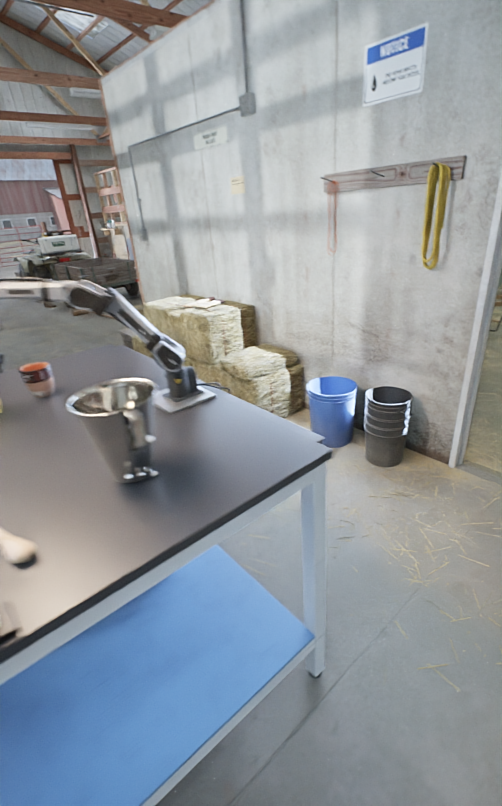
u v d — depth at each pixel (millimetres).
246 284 3011
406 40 1687
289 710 1222
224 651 1159
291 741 1151
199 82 2646
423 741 1129
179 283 3713
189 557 733
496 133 1573
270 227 2630
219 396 1219
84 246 11066
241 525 802
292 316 2768
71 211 10590
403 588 1573
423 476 2183
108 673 1127
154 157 3312
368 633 1420
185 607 1297
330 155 2132
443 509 1948
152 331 1110
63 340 5224
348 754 1115
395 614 1477
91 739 987
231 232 2931
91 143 10245
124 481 845
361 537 1825
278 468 864
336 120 2039
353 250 2230
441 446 2252
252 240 2797
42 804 883
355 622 1461
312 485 933
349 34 1848
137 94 3185
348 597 1554
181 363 1143
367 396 2190
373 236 2112
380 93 1836
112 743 976
